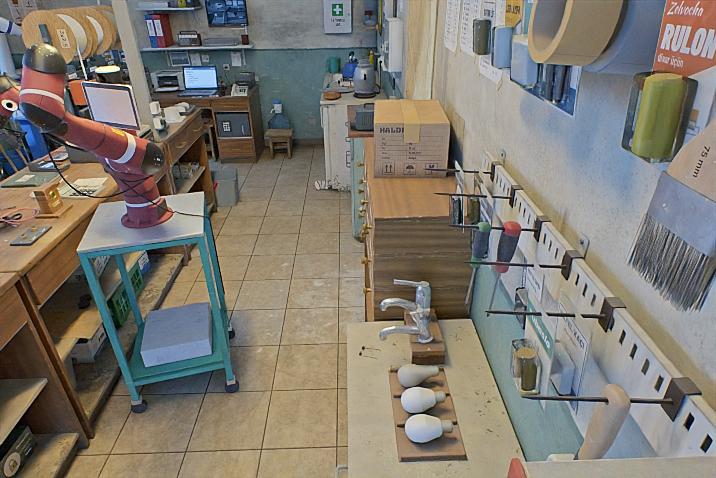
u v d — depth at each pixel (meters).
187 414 2.180
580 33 0.438
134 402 2.141
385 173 1.491
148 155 1.609
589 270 0.653
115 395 2.290
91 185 2.276
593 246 0.699
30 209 2.034
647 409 0.518
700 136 0.325
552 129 0.828
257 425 2.120
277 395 2.273
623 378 0.563
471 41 1.336
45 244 1.762
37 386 1.767
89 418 2.110
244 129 5.020
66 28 2.644
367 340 1.323
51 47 1.301
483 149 1.250
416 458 0.986
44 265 1.743
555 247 0.739
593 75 0.686
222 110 4.888
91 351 2.311
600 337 0.612
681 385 0.464
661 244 0.364
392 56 2.942
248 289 3.066
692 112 0.382
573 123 0.751
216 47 4.922
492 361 1.218
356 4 5.021
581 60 0.468
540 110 0.877
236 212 4.103
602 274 0.676
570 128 0.761
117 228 1.880
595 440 0.492
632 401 0.471
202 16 5.037
